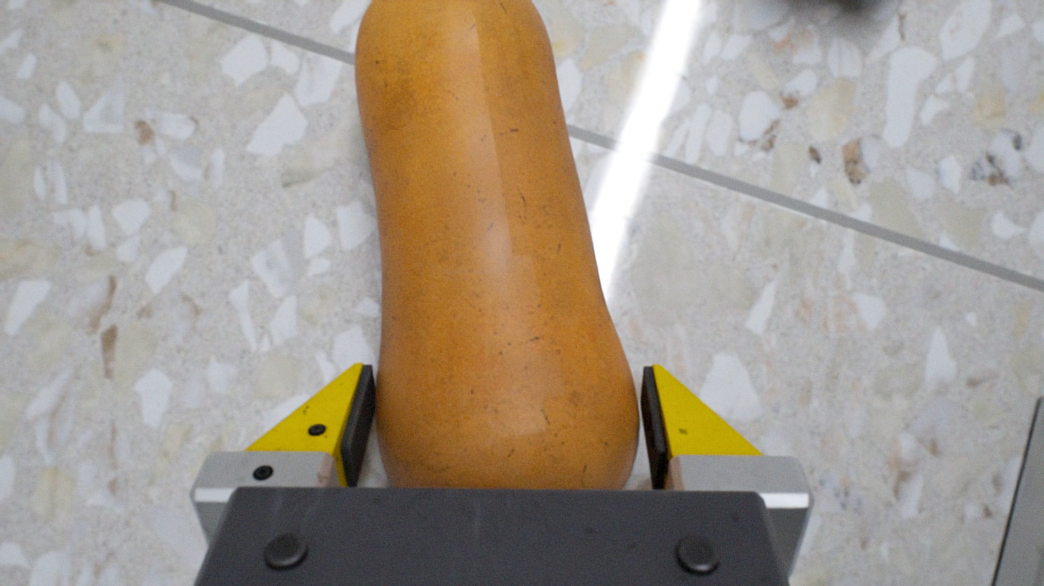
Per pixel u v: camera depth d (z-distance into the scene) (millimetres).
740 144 219
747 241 215
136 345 210
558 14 223
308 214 215
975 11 224
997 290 214
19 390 208
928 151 219
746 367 211
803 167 218
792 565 145
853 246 215
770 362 211
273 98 219
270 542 115
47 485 205
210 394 208
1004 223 216
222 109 219
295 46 221
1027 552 194
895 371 211
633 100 220
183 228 214
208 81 220
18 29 221
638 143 218
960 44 223
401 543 117
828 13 224
